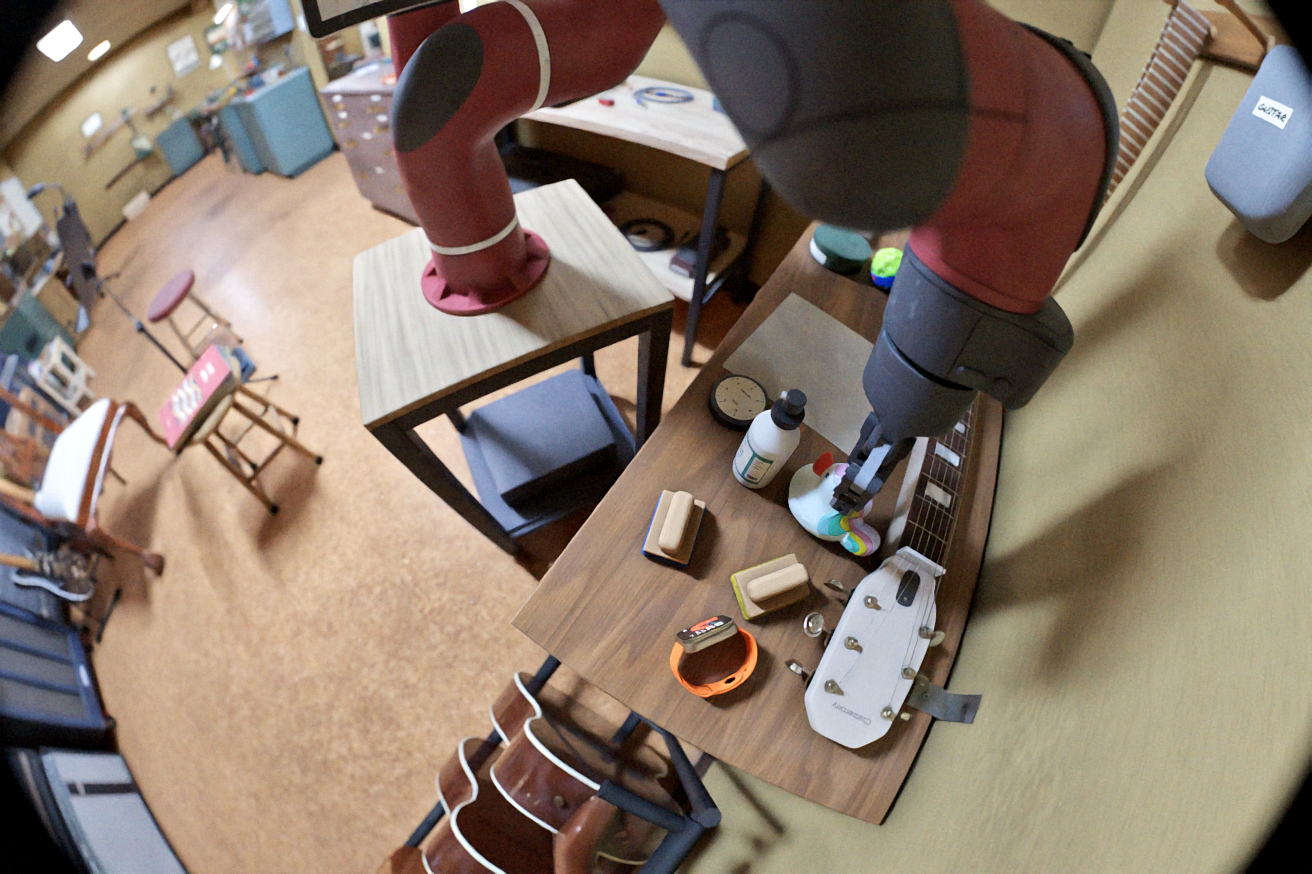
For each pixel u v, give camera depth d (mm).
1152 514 180
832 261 591
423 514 1138
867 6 51
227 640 815
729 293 1679
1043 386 428
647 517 396
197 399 715
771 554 384
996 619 320
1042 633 246
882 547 377
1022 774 168
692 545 368
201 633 796
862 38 56
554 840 361
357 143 1468
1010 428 479
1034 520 341
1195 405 160
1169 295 209
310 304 1562
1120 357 278
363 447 1228
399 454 528
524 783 410
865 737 262
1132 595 168
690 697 315
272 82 1628
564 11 281
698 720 304
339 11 190
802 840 333
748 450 370
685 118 904
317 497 1120
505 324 539
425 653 937
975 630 342
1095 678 163
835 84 66
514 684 690
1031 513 352
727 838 469
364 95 1164
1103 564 214
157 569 825
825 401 477
